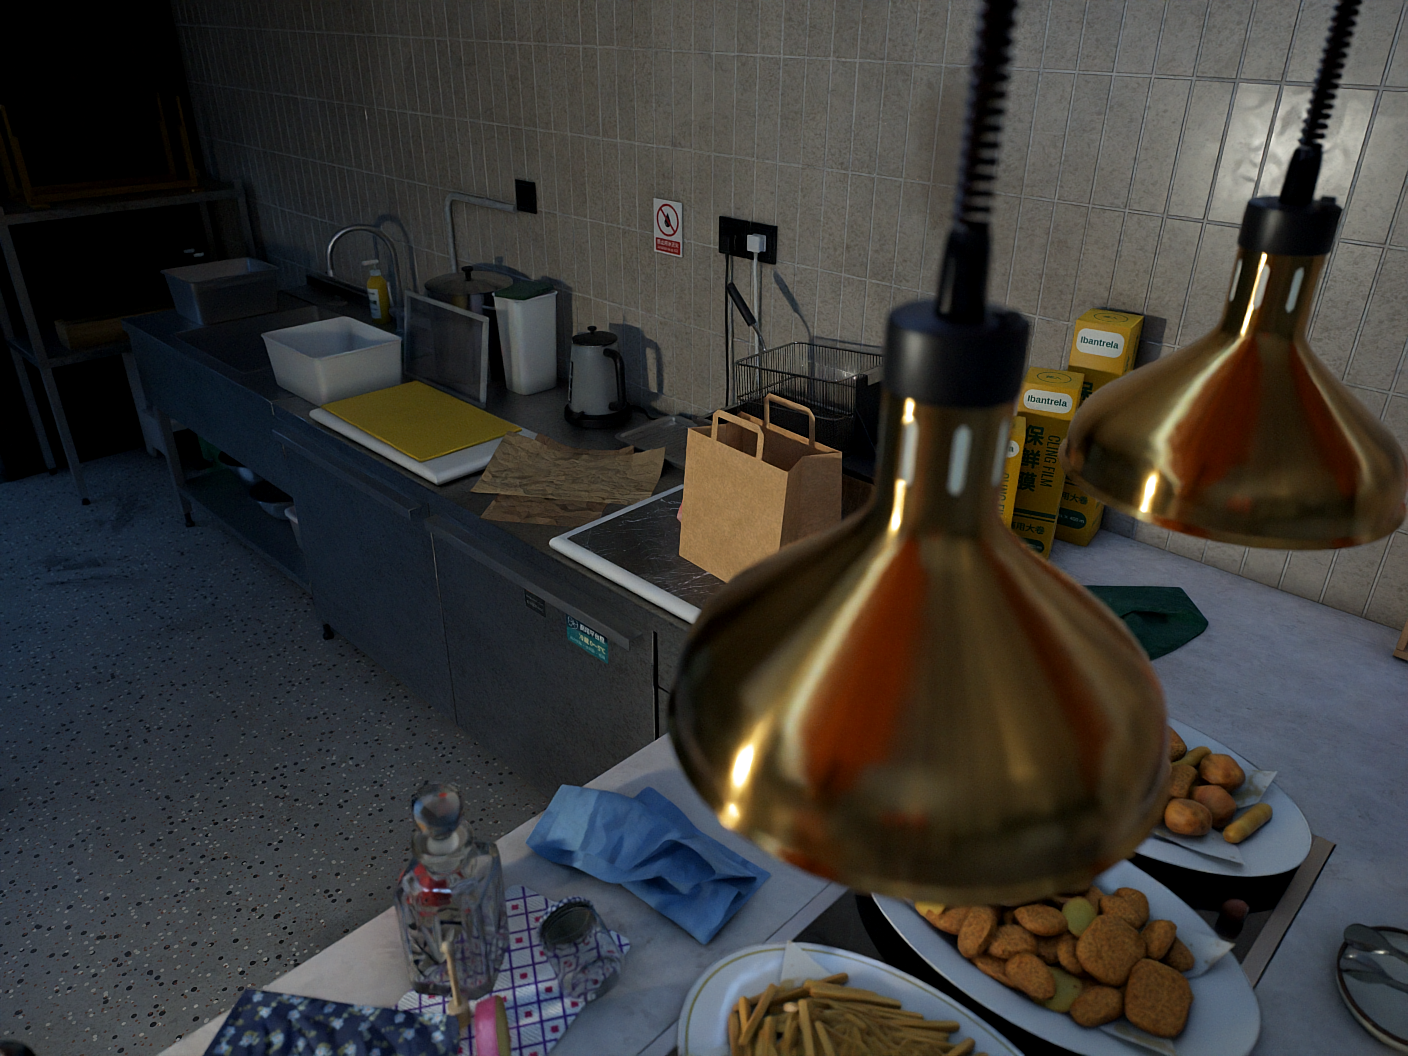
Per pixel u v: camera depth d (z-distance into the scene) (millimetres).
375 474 2495
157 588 3471
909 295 2099
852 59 2014
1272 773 1269
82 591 3450
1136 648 590
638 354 2764
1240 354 892
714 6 2207
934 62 1895
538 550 2059
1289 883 1175
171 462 3739
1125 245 1760
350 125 3418
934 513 534
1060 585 574
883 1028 949
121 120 4086
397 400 2706
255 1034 992
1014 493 1661
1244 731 1420
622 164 2565
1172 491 872
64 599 3403
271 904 2268
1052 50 1738
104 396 4377
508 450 2435
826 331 2283
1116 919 1051
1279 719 1444
